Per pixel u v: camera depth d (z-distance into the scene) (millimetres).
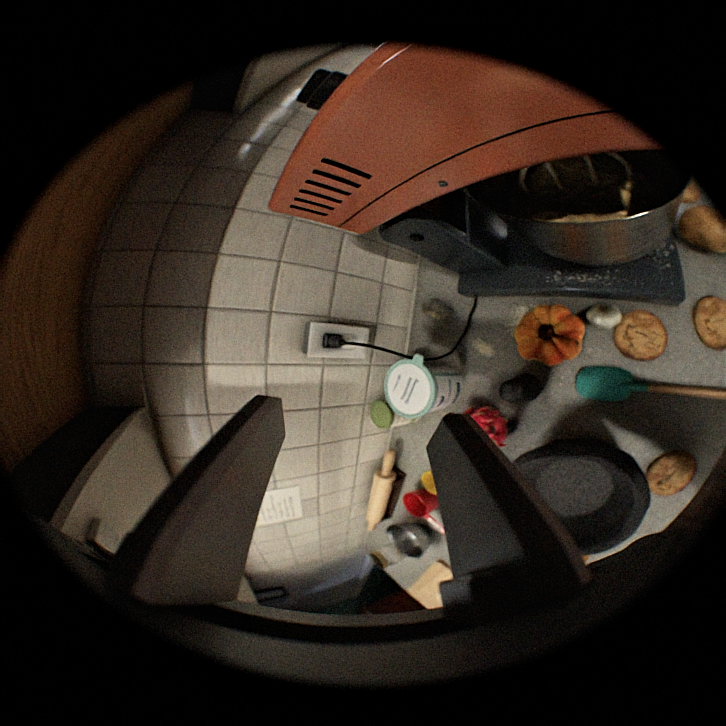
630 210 66
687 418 83
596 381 200
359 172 104
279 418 58
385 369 512
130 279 187
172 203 177
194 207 203
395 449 561
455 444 50
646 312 134
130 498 120
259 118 150
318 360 413
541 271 228
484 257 248
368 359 478
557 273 209
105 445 121
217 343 303
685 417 86
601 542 84
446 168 87
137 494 139
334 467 498
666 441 103
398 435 553
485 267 285
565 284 203
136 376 228
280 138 207
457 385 381
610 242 80
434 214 182
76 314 131
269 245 303
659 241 54
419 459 486
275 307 343
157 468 231
